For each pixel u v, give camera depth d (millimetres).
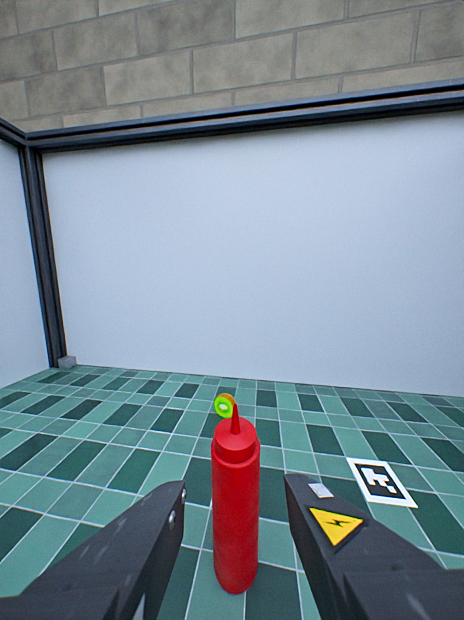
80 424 441
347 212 525
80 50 672
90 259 662
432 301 525
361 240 529
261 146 533
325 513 81
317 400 531
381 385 578
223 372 649
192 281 619
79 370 689
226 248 587
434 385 555
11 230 592
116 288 663
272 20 577
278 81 597
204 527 262
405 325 544
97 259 658
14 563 229
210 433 418
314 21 562
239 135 537
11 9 688
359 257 536
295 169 528
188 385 599
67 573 61
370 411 489
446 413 483
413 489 310
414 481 323
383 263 529
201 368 659
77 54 676
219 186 564
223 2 589
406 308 537
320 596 66
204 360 653
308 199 534
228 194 564
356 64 561
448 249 502
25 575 220
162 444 390
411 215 503
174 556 90
